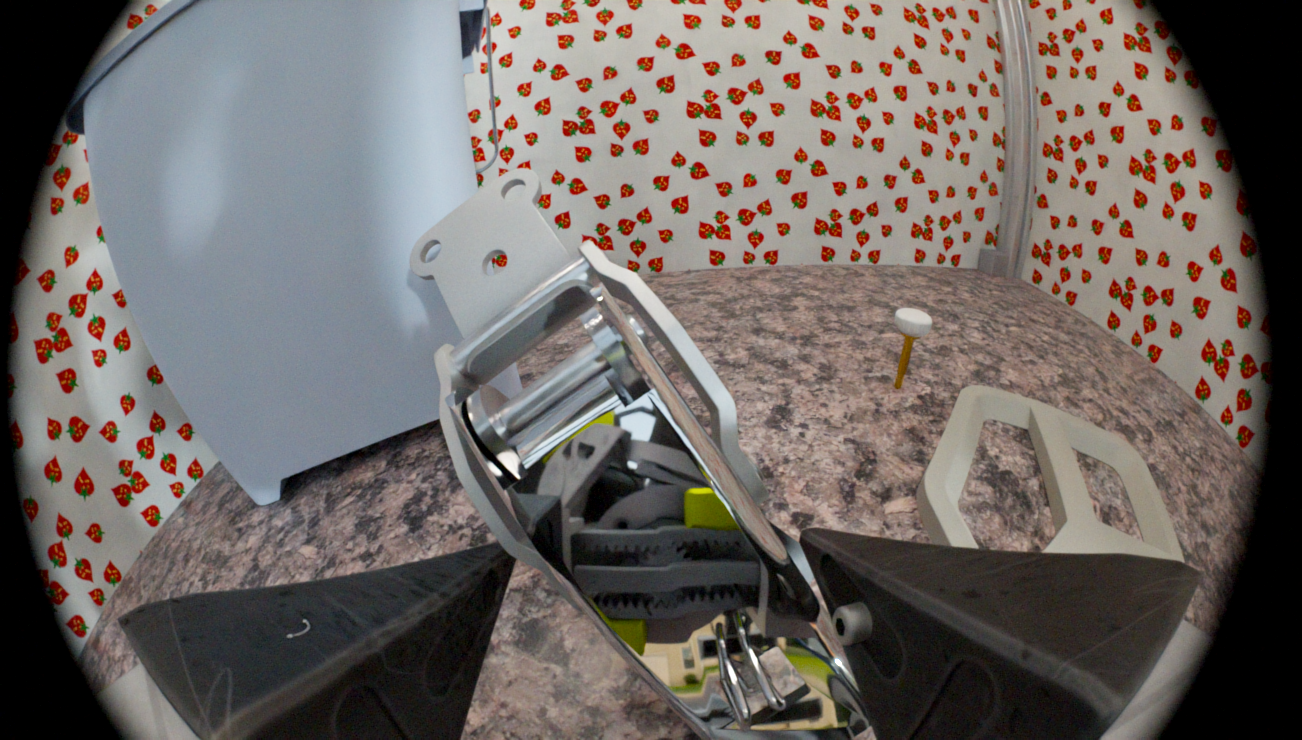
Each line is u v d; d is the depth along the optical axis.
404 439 0.224
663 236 0.457
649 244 0.464
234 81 0.065
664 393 0.052
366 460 0.206
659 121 0.378
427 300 0.178
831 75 0.314
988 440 0.145
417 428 0.234
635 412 0.051
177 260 0.085
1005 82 0.238
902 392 0.197
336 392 0.170
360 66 0.102
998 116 0.275
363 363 0.173
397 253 0.159
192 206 0.081
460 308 0.080
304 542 0.142
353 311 0.159
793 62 0.314
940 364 0.214
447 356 0.070
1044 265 0.306
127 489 0.097
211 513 0.153
